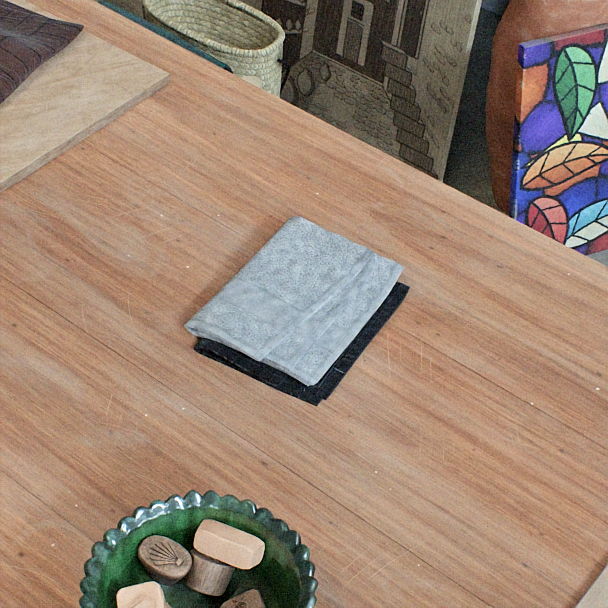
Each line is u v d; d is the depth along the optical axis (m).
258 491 1.212
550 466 1.240
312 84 2.775
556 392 1.305
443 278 1.415
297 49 2.762
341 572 1.153
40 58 1.618
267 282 1.358
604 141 2.454
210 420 1.270
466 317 1.375
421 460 1.241
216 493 1.100
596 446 1.258
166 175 1.527
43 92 1.609
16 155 1.523
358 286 1.364
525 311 1.383
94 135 1.576
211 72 1.670
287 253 1.384
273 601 1.089
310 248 1.391
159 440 1.252
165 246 1.442
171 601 1.101
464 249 1.448
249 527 1.094
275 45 2.357
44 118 1.573
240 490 1.213
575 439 1.263
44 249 1.435
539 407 1.290
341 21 2.658
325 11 2.673
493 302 1.391
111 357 1.325
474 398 1.297
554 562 1.166
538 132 2.386
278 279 1.361
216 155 1.554
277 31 2.393
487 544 1.177
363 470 1.232
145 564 1.073
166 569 1.069
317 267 1.376
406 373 1.318
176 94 1.636
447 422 1.275
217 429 1.263
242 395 1.293
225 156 1.553
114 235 1.453
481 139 2.840
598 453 1.252
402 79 2.620
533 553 1.172
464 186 2.729
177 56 1.692
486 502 1.209
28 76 1.614
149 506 1.093
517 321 1.372
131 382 1.302
